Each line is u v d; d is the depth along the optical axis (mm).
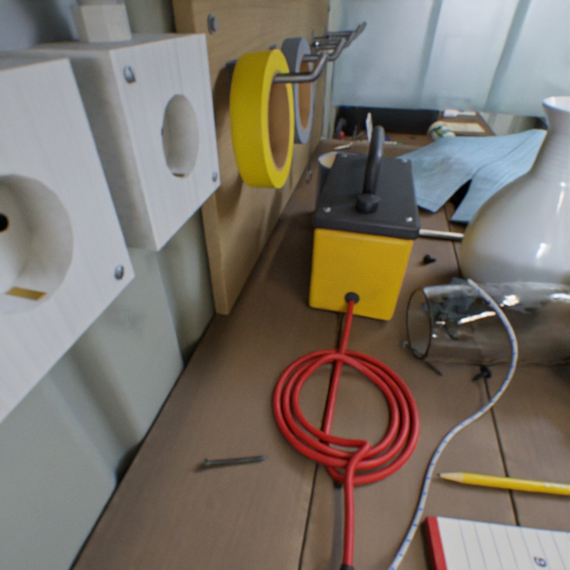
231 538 230
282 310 399
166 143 191
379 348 353
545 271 338
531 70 1706
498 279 364
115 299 225
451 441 278
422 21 1652
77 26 145
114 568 218
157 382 297
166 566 218
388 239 319
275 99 332
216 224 321
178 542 228
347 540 215
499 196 361
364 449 254
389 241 319
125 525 236
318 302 385
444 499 245
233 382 325
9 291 113
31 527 186
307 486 254
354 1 1332
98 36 145
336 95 1234
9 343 99
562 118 293
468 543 217
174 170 190
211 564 219
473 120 1488
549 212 324
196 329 363
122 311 234
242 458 266
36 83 94
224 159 311
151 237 164
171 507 244
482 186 552
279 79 285
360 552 222
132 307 245
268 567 217
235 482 257
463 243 401
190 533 232
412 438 274
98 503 241
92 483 231
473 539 219
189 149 192
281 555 222
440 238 512
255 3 322
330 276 360
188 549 225
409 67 1835
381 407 302
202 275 353
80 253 120
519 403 303
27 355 106
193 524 236
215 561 220
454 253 489
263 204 459
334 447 276
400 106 1304
